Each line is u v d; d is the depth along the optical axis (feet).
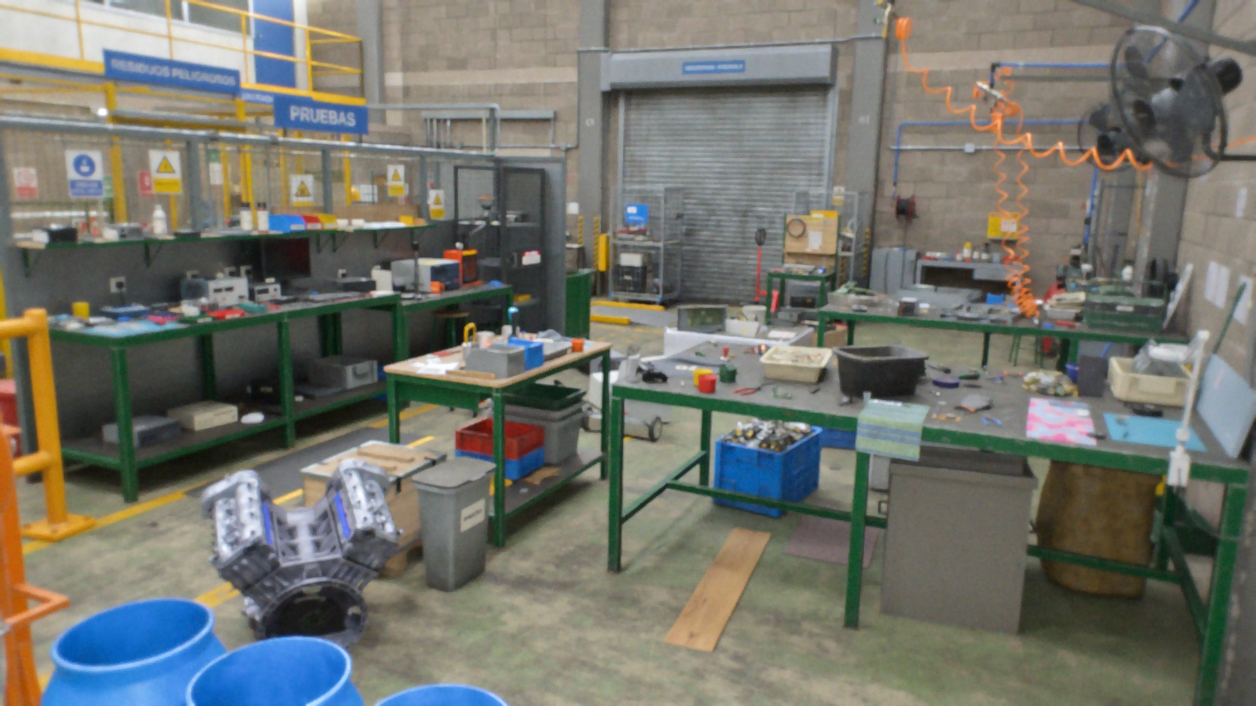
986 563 11.308
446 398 13.691
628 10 41.181
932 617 11.626
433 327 23.912
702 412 16.002
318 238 21.506
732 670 10.367
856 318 20.301
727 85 38.386
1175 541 12.520
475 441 15.221
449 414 21.187
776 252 39.786
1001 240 35.934
